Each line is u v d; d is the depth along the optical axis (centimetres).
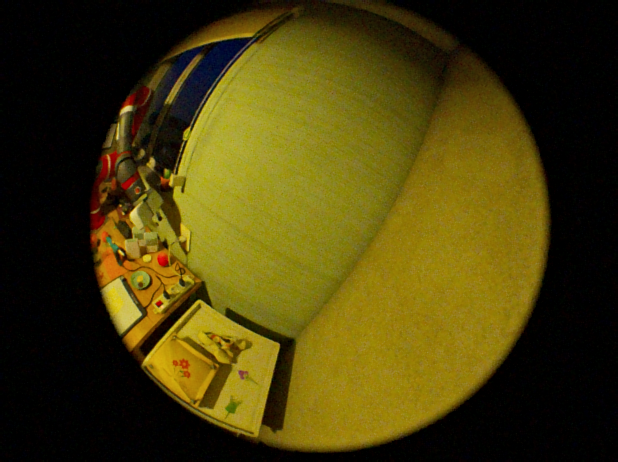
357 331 27.0
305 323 55.9
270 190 42.9
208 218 45.4
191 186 42.6
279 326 57.3
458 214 17.5
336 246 46.6
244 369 27.0
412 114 35.3
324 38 27.2
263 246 47.3
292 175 41.8
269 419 19.0
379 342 19.5
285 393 29.2
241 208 44.4
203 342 25.0
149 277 30.0
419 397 5.9
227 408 10.7
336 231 45.5
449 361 7.1
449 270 15.4
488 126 11.2
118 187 34.9
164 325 47.9
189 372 13.2
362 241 46.1
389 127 37.3
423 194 29.7
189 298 47.0
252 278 50.7
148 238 35.6
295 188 42.7
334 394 16.7
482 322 6.6
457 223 17.2
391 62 29.5
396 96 34.0
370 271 37.5
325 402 16.0
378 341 19.9
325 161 40.7
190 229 46.8
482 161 13.6
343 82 33.7
